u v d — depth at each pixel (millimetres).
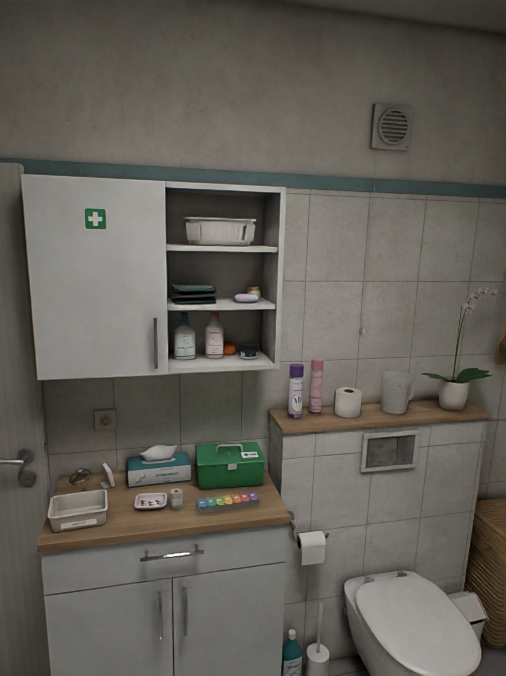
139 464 1791
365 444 1873
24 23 1495
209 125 1688
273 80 1704
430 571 2118
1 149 1558
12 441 1647
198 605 1619
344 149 1819
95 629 1548
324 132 1787
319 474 1870
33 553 1754
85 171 1613
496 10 1672
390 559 2049
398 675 1622
